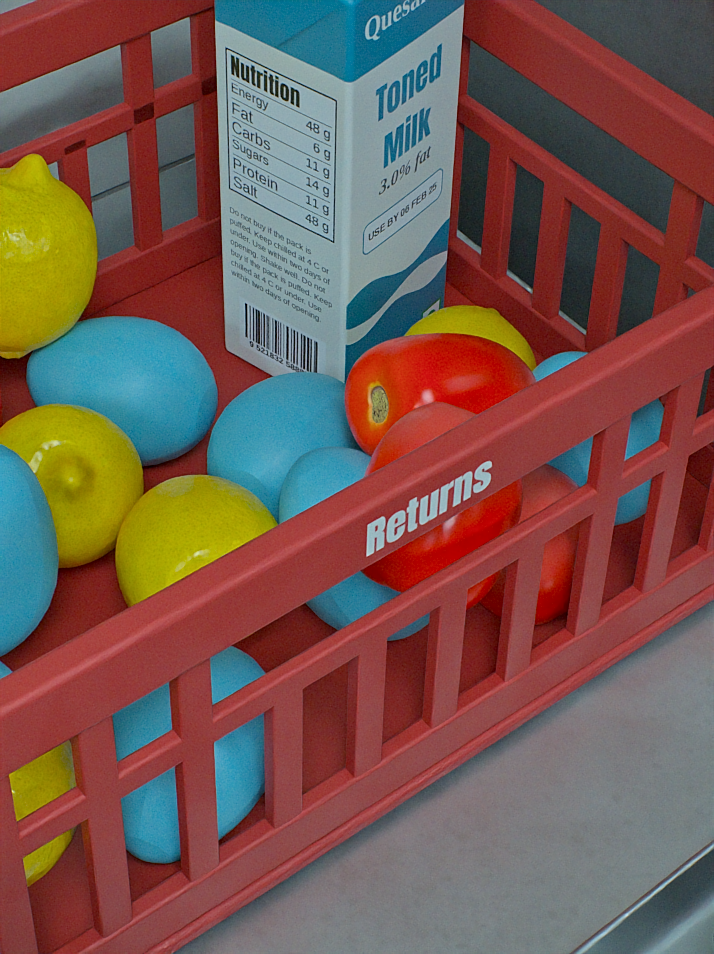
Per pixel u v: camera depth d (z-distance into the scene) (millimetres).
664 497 722
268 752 653
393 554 683
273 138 778
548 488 729
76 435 742
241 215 818
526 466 641
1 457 703
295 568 590
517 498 694
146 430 792
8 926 608
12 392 858
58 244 772
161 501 732
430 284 859
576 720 757
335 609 735
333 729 737
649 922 684
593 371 640
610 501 697
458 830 721
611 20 903
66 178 837
